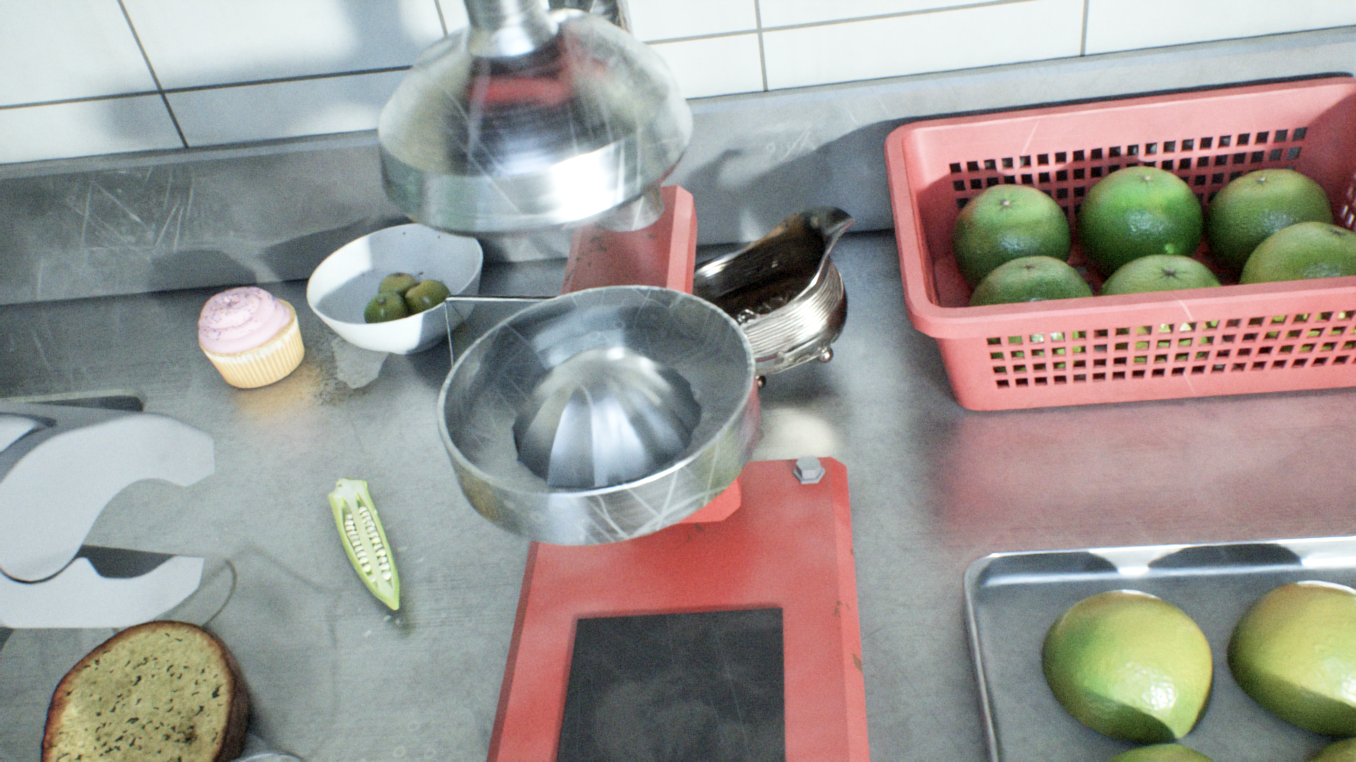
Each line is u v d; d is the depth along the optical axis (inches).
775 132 32.05
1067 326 24.88
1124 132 30.60
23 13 31.66
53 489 16.61
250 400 31.92
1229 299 24.33
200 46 31.99
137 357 34.09
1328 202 28.92
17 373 34.27
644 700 22.05
